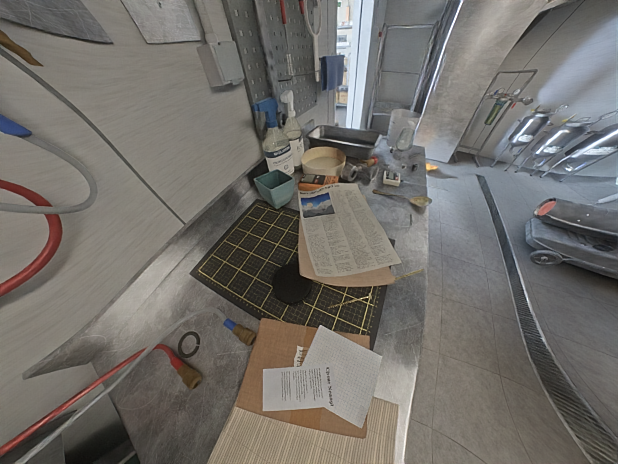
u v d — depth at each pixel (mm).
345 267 353
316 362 249
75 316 234
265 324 289
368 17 1243
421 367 838
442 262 1253
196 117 346
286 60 512
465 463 586
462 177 1957
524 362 767
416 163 570
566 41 1332
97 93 196
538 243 1095
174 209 368
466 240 1360
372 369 236
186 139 343
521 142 1685
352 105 1926
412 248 379
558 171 1915
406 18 1603
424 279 329
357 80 1690
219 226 469
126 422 202
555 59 1394
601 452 646
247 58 383
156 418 204
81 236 221
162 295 341
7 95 155
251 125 505
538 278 1058
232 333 290
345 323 288
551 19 1293
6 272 177
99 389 288
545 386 764
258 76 437
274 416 203
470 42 1219
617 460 627
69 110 181
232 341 281
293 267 325
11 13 151
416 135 2063
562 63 1397
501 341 847
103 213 243
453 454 600
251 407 211
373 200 494
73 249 216
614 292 962
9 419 220
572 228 960
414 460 598
